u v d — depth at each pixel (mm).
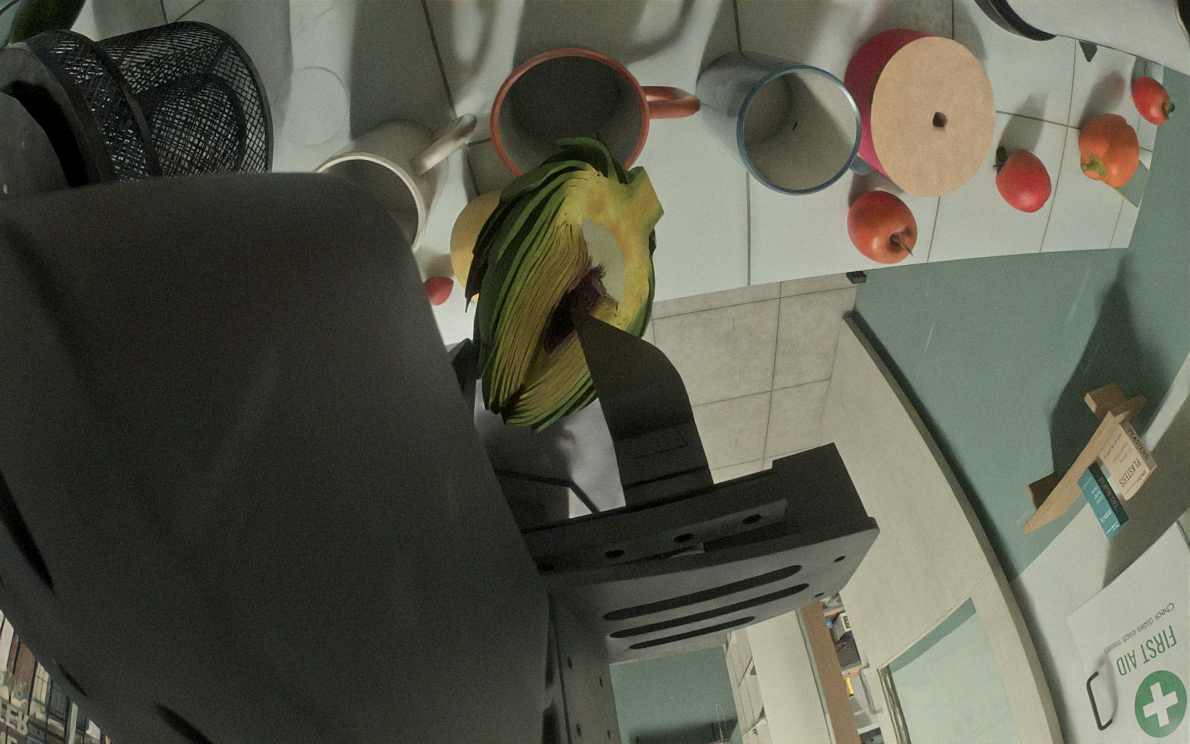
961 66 231
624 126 260
